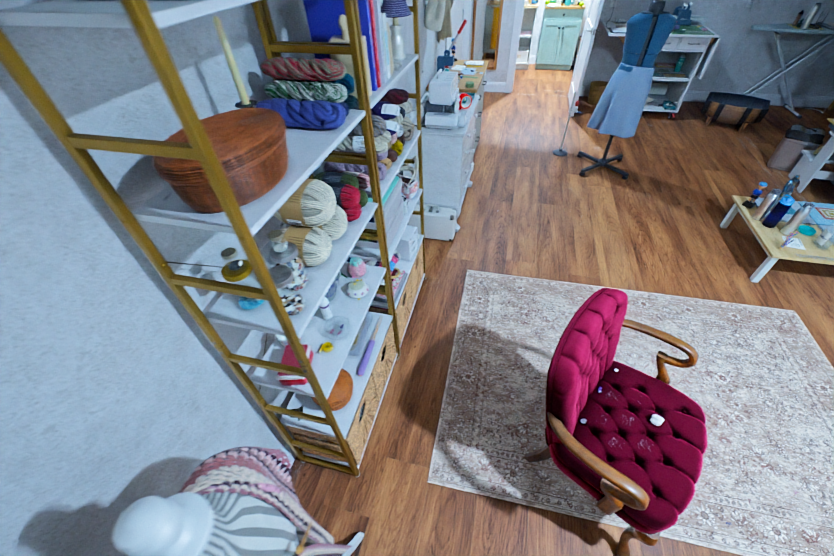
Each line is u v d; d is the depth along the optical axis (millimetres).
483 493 1625
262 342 1381
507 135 4342
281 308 845
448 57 2995
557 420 1218
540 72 6090
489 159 3917
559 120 4619
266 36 1057
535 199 3331
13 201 618
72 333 737
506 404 1921
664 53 4608
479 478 1669
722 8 4259
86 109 702
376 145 1384
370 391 1685
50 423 723
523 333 2248
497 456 1736
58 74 652
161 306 929
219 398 1194
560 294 2472
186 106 523
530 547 1485
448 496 1626
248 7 1063
